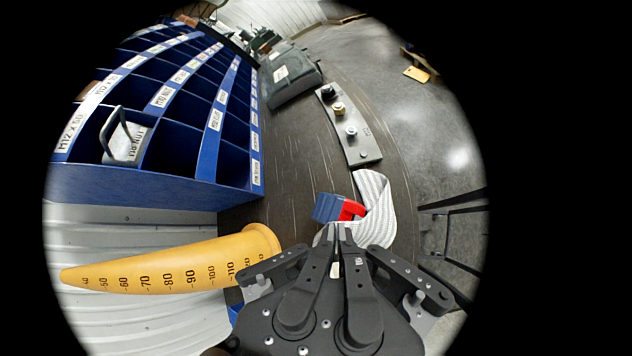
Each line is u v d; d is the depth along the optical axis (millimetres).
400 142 474
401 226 100
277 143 271
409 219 91
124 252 207
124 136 71
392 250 107
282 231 254
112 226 176
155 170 212
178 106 158
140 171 94
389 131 98
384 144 110
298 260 80
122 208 217
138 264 94
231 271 184
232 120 251
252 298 57
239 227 368
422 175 375
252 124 289
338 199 118
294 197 236
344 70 621
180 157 231
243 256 207
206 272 155
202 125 244
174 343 232
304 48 128
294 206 236
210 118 181
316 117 193
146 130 98
